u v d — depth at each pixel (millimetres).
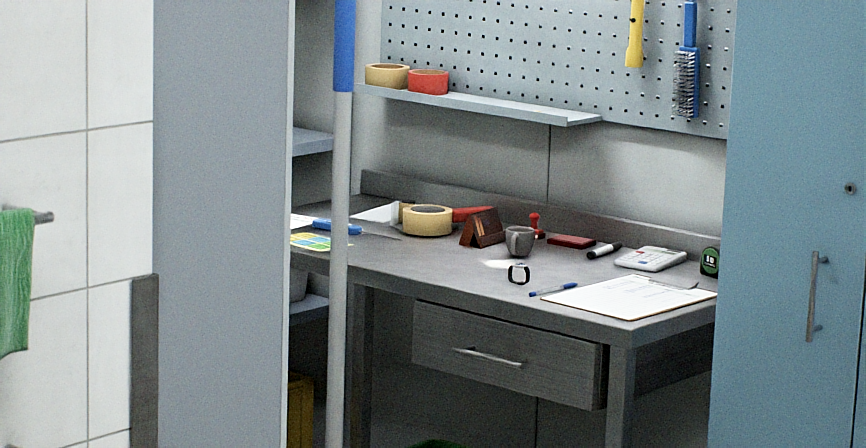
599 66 4385
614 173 4434
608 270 4180
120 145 2500
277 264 2953
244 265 2900
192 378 2858
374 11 4820
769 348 3725
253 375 2954
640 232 4363
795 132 3623
